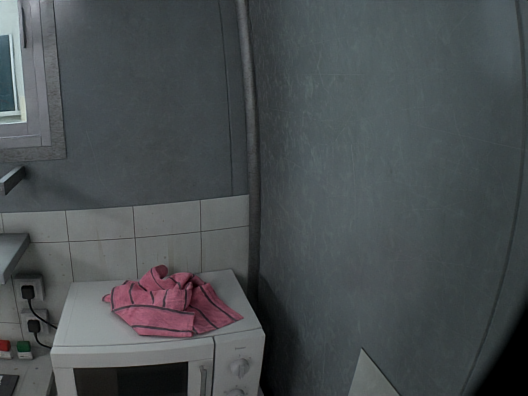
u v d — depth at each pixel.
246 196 1.212
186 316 0.848
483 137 0.294
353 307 0.576
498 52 0.261
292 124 0.899
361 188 0.583
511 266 0.227
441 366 0.303
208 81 1.201
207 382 0.771
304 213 0.837
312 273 0.776
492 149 0.278
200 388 0.734
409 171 0.444
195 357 0.769
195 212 1.226
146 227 1.239
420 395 0.326
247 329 0.791
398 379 0.390
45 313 1.246
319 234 0.751
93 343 0.818
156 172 1.228
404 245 0.445
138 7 1.201
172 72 1.207
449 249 0.342
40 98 1.233
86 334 0.857
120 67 1.216
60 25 1.220
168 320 0.841
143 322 0.842
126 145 1.229
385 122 0.506
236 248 1.224
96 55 1.218
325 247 0.719
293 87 0.876
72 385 0.792
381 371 0.442
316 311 0.735
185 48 1.200
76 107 1.232
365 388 0.474
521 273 0.210
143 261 1.246
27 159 1.247
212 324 0.834
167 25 1.199
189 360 0.770
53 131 1.237
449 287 0.329
